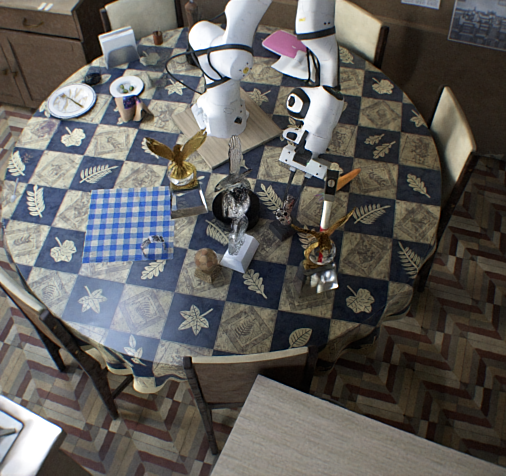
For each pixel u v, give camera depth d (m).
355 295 1.752
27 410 1.472
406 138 2.094
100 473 2.189
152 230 1.893
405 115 2.157
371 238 1.861
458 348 2.446
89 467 2.202
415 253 1.827
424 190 1.963
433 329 2.498
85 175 2.027
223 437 2.265
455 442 2.226
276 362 1.504
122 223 1.910
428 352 2.441
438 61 2.656
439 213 1.944
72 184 2.007
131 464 2.209
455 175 1.985
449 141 2.009
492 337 2.469
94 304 1.751
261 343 1.674
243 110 2.080
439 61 2.655
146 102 2.219
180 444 2.252
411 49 2.652
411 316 2.536
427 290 2.604
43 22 2.638
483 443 2.218
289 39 2.357
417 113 2.163
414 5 2.460
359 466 1.374
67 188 1.997
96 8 2.697
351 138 2.097
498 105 2.743
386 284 1.770
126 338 1.689
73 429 2.286
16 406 1.477
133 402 2.349
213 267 1.730
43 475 1.439
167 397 2.359
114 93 2.229
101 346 1.683
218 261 1.826
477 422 2.266
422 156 2.046
